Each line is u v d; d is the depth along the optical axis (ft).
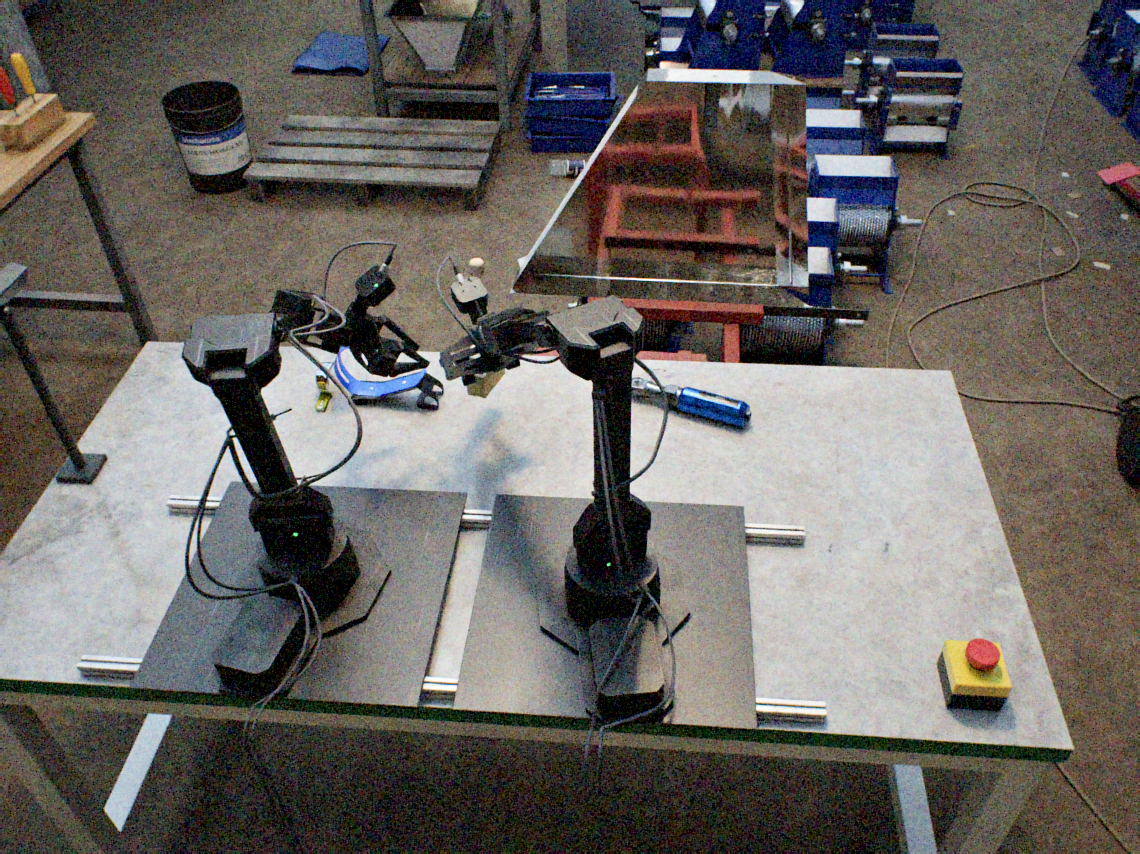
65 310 11.020
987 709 4.030
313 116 13.849
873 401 5.531
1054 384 9.663
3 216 12.677
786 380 5.689
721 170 8.171
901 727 3.992
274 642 4.056
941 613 4.416
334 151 13.002
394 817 6.464
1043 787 6.522
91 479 5.159
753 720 3.934
